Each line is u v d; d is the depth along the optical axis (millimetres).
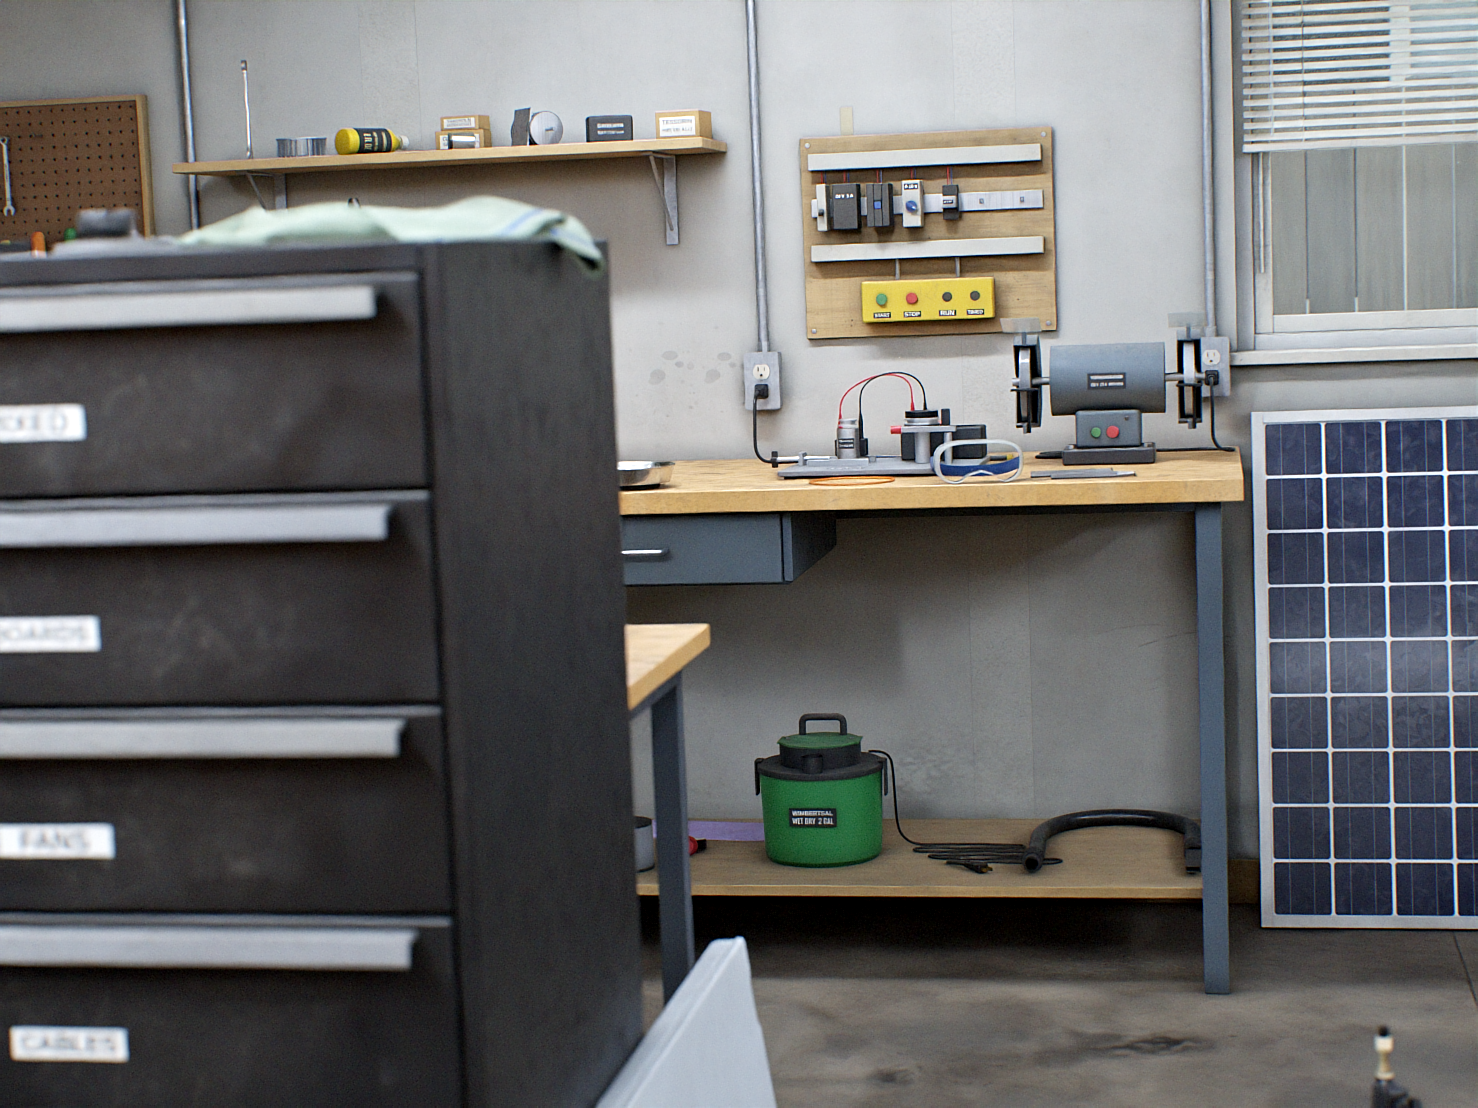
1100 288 5067
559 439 2374
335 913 2690
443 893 2081
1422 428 4955
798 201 5155
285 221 2327
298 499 2063
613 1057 2539
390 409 2040
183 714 2103
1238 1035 4295
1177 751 5148
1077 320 5083
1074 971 4714
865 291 5089
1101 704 5165
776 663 5276
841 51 5104
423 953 2090
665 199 5195
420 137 5279
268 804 2099
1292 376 5021
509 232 2352
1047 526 5142
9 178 5407
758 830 5152
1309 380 5016
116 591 2101
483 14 5226
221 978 2125
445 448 2040
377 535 2024
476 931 2084
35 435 2097
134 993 2141
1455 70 4919
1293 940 4863
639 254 5226
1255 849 5143
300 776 2091
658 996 4660
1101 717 5168
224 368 2061
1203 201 5000
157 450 2080
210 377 2064
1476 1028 4281
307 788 2091
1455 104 4930
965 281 5051
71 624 2111
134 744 2084
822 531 4939
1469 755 4898
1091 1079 4099
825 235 5138
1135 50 5001
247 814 2103
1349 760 4939
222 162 5092
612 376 2589
